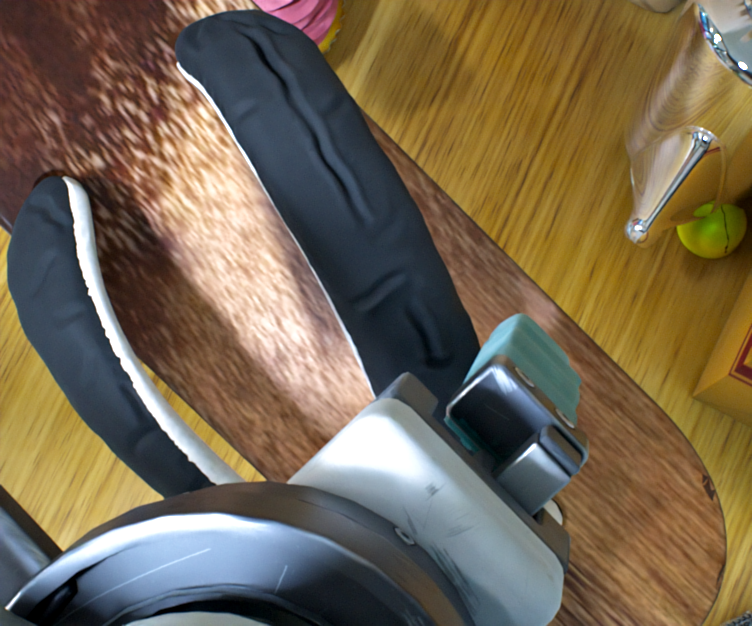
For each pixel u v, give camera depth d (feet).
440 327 1.251
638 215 2.240
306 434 1.380
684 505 1.404
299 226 1.213
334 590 0.723
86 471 2.191
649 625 1.401
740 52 2.032
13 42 1.333
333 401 1.381
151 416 1.202
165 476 1.206
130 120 1.343
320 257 1.216
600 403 1.400
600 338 2.292
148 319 1.356
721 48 2.040
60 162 1.338
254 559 0.726
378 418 0.815
